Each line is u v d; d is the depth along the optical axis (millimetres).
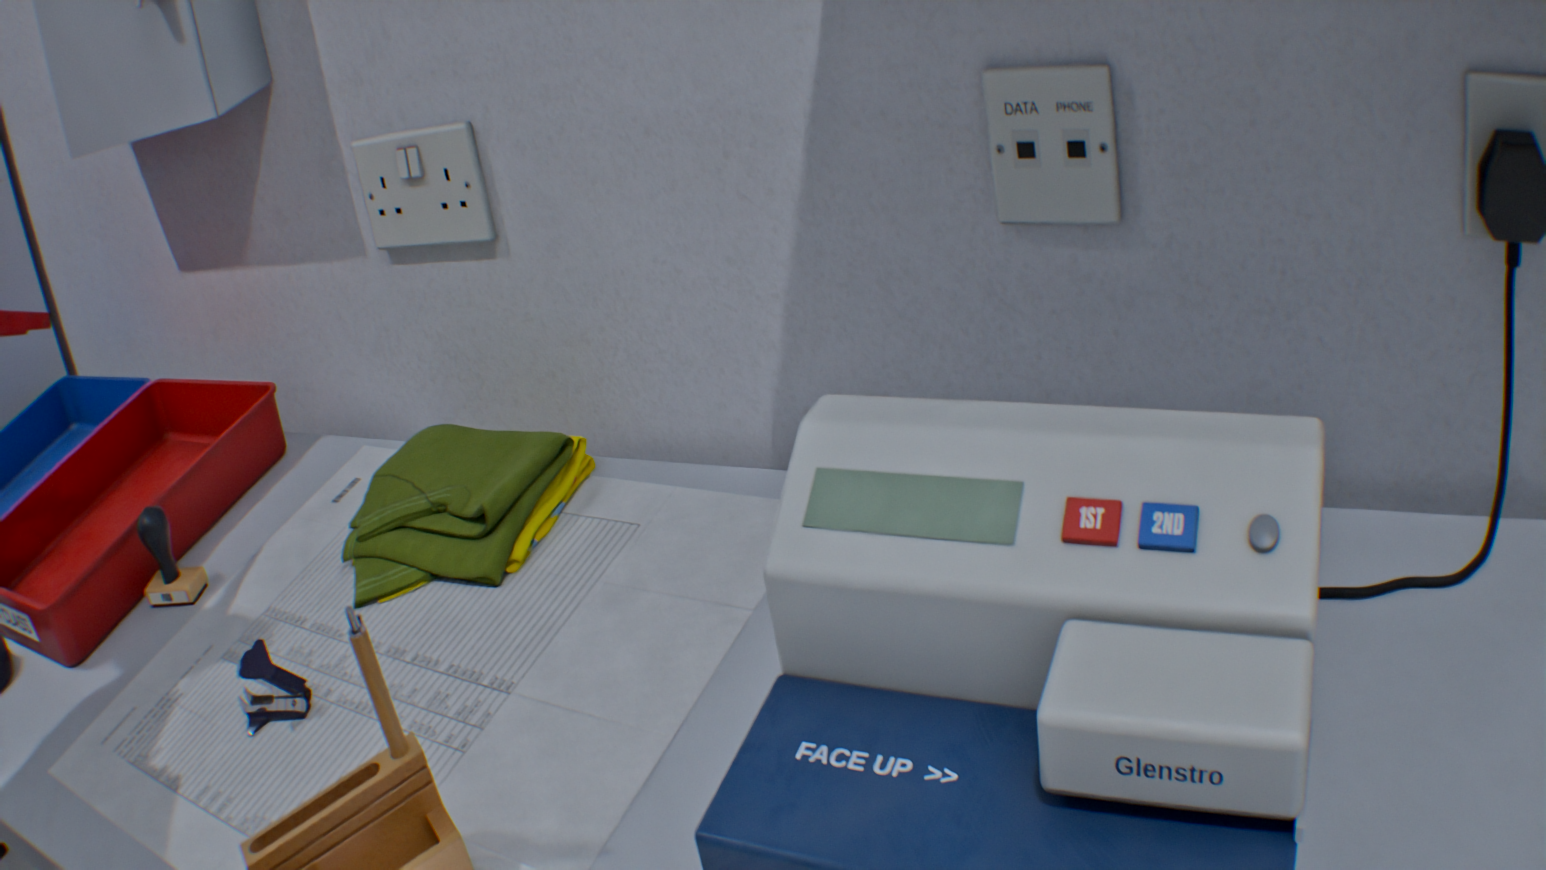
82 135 1067
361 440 1134
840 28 766
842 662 641
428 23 913
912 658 618
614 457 1016
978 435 625
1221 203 698
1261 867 476
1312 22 624
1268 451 552
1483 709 554
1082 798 538
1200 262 720
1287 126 657
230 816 727
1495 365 646
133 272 1254
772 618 651
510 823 679
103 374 1383
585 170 905
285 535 1017
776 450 935
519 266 975
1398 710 576
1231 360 736
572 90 879
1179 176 704
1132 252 739
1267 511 538
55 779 794
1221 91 669
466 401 1071
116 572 953
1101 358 780
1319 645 634
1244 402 743
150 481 1181
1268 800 478
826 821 567
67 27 1012
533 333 999
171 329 1259
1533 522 651
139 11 949
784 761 606
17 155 1294
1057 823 531
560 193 925
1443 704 568
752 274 878
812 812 574
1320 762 568
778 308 880
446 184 961
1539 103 561
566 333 982
